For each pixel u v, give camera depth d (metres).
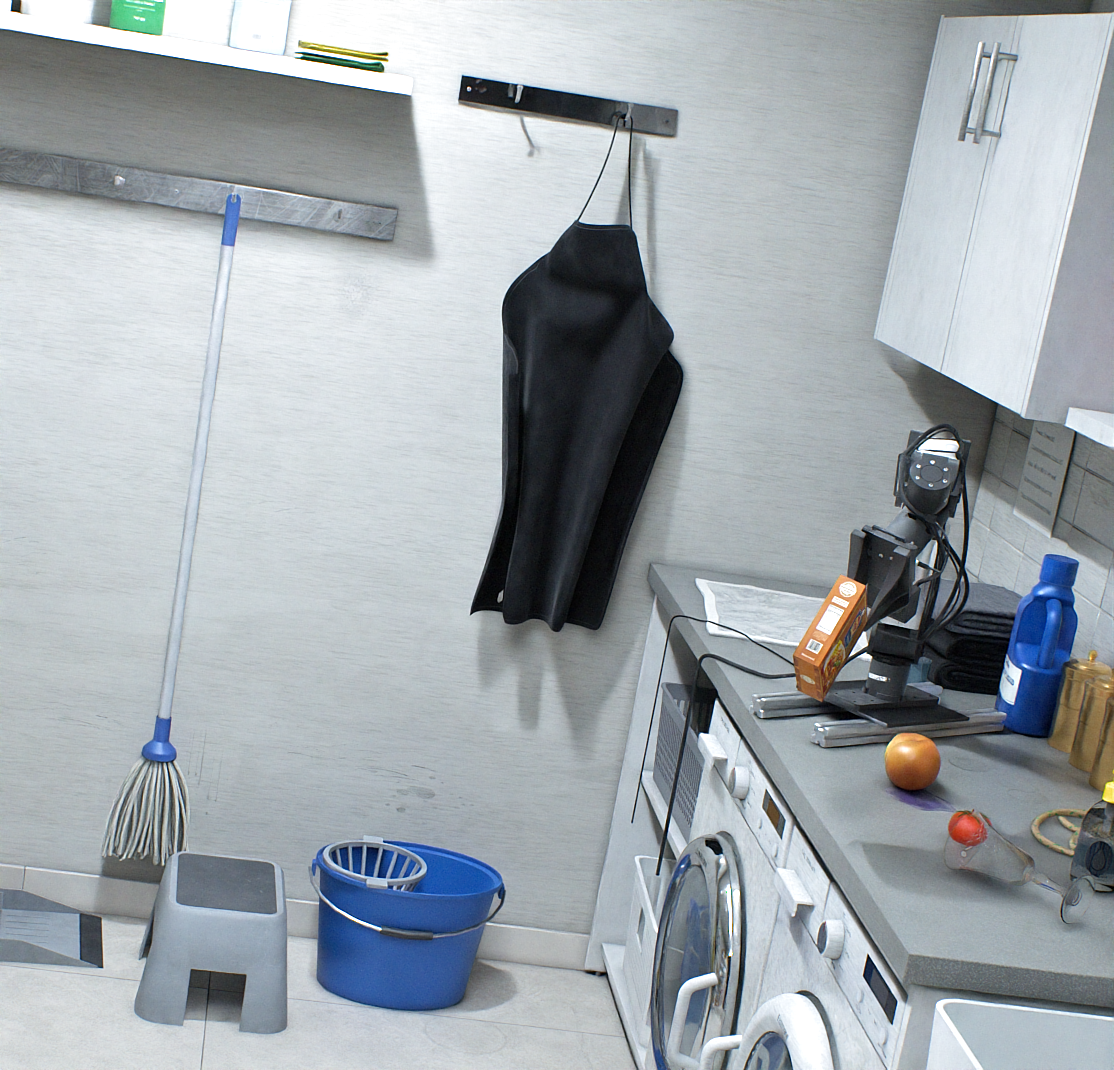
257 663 4.319
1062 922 2.662
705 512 4.304
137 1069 3.795
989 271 3.555
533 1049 4.126
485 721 4.384
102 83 4.012
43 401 4.155
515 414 4.073
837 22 4.077
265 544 4.258
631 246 4.063
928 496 2.857
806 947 2.974
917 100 4.125
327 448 4.217
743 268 4.184
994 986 2.497
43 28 3.768
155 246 4.095
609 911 4.475
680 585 4.157
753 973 3.225
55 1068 3.751
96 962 4.185
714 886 3.360
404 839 4.437
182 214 4.083
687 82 4.086
